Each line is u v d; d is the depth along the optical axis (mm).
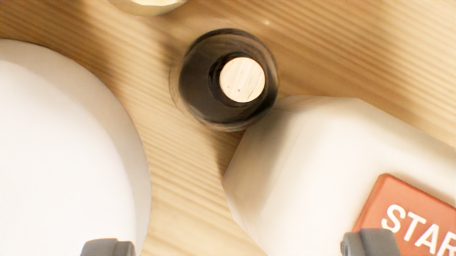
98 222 273
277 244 304
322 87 432
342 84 433
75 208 272
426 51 437
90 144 273
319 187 297
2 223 269
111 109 324
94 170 273
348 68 433
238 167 386
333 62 432
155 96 423
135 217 281
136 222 282
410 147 304
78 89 295
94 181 272
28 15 415
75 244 272
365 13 433
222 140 427
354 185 297
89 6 418
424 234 293
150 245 425
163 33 422
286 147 316
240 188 360
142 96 422
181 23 423
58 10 416
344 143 296
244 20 426
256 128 389
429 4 437
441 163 305
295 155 305
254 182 340
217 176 428
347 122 300
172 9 393
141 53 421
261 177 332
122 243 212
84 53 418
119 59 420
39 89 271
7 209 269
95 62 419
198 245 428
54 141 270
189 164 426
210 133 427
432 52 438
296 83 430
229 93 325
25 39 415
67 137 271
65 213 271
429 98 438
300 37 430
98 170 273
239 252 430
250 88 326
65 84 285
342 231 297
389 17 434
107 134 278
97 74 419
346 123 300
